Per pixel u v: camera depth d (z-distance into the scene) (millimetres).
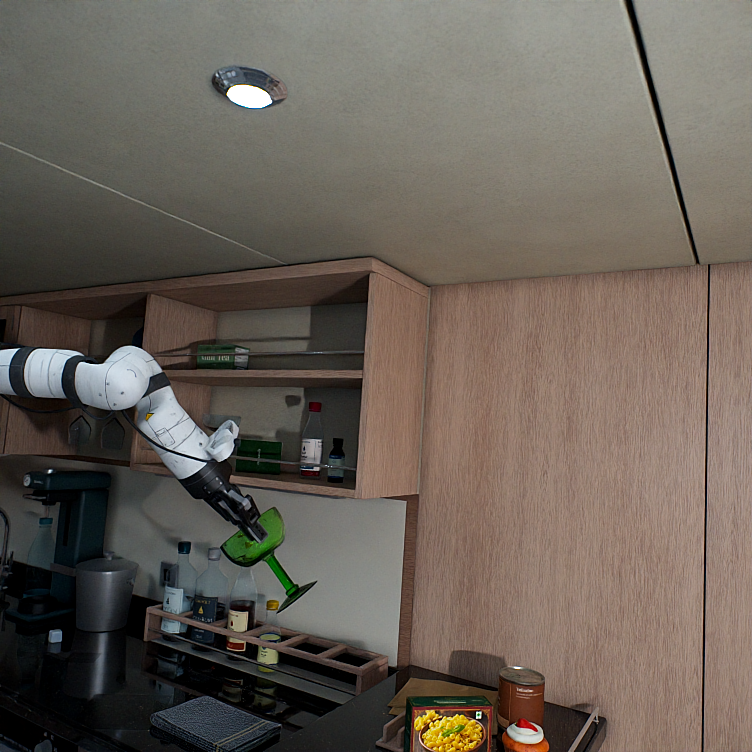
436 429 1535
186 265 1540
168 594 1762
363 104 741
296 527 1704
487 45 617
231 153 896
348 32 611
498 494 1436
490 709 969
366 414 1327
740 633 1168
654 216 1028
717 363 1239
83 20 619
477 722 964
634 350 1322
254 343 1855
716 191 917
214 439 950
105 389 853
